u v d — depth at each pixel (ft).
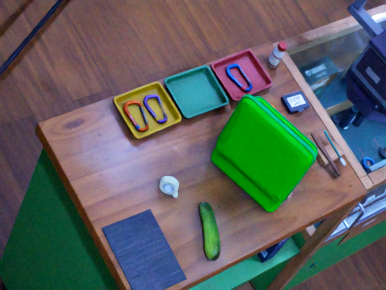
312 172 9.748
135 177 8.915
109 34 13.787
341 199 9.705
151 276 8.421
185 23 14.455
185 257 8.665
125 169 8.920
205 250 8.697
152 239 8.623
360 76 10.333
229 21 14.823
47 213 9.435
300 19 15.442
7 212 11.708
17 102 12.595
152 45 13.982
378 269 13.380
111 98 9.289
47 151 8.819
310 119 10.120
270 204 9.156
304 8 15.614
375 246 13.574
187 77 9.764
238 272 10.604
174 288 8.457
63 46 13.363
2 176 11.941
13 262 10.496
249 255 8.995
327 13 15.758
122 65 13.578
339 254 12.362
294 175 8.569
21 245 10.185
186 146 9.324
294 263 11.219
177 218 8.851
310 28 15.419
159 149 9.185
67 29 13.547
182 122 9.460
